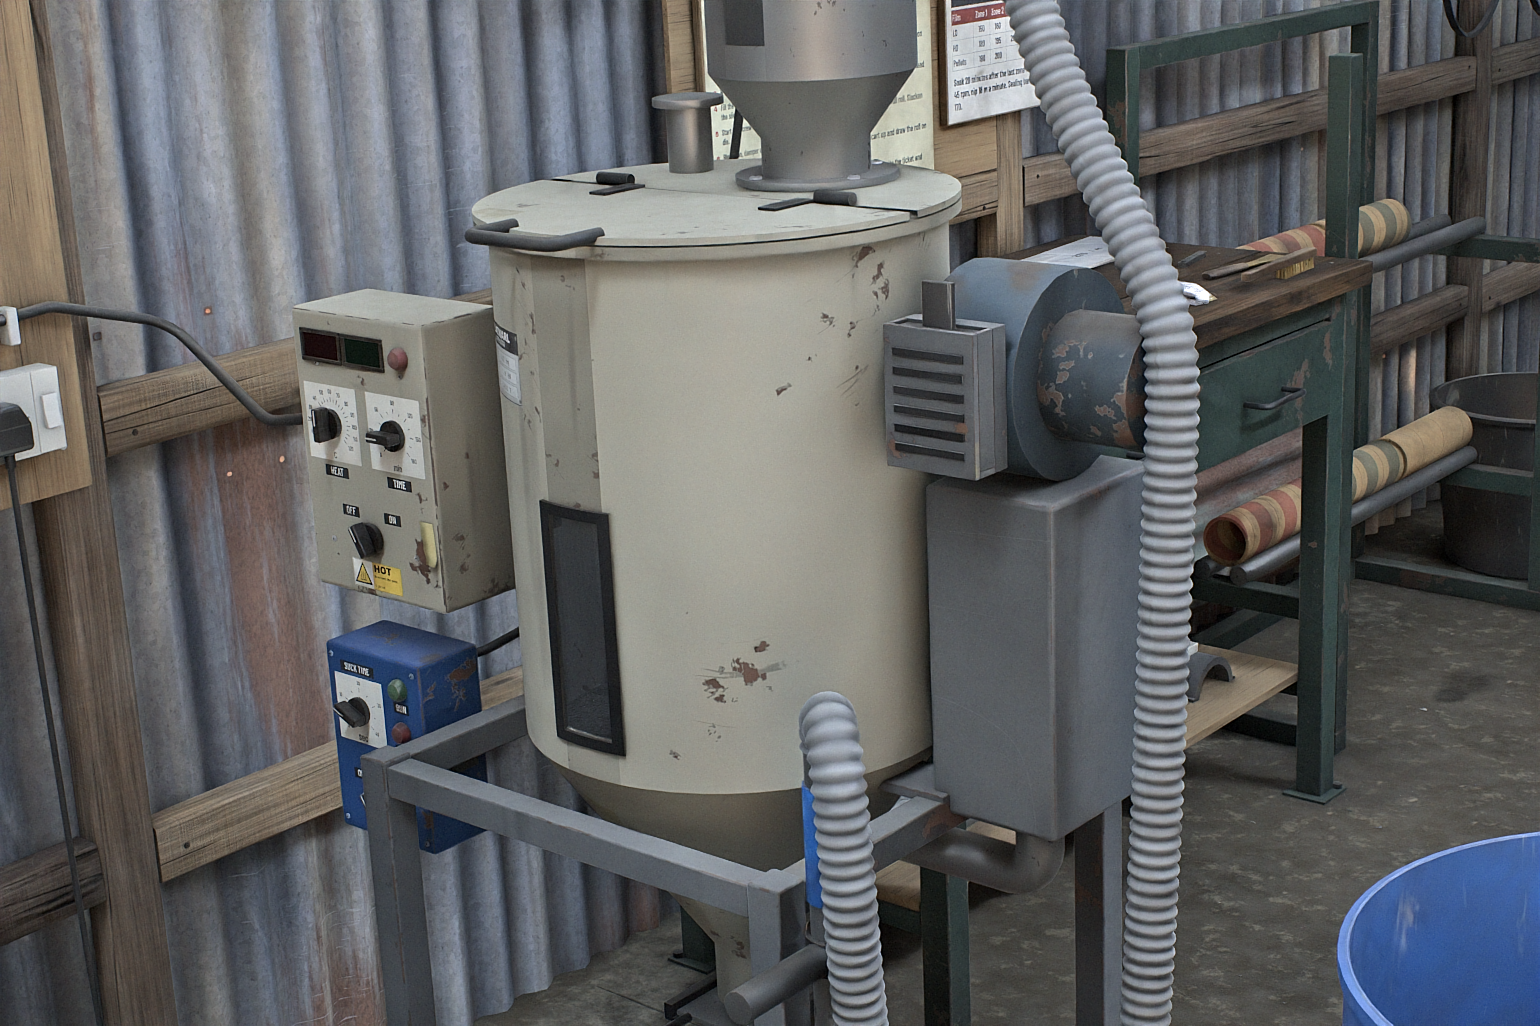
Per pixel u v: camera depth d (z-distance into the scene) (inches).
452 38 115.13
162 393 102.47
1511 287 210.28
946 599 80.09
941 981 120.08
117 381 102.58
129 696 103.50
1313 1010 123.81
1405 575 187.21
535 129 120.52
